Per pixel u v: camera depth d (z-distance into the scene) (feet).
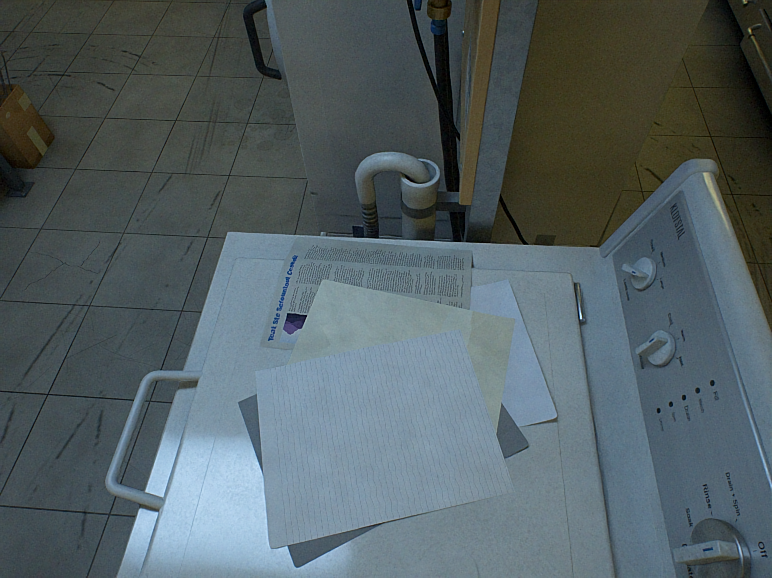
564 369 2.327
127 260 6.675
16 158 7.513
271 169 7.497
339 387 2.295
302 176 7.400
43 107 8.429
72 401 5.647
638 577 1.943
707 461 1.841
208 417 2.260
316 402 2.259
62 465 5.275
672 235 2.253
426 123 3.942
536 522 1.985
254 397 2.295
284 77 4.131
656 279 2.290
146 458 5.282
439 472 2.090
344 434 2.180
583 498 2.031
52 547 4.865
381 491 2.053
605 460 2.175
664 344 2.115
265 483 2.085
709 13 9.252
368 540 1.970
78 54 9.209
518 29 1.959
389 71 3.625
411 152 4.177
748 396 1.761
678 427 1.997
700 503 1.833
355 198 4.652
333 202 4.724
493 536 1.963
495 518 1.997
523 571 1.898
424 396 2.262
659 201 2.394
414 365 2.343
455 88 3.684
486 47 1.983
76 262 6.684
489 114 2.265
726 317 1.914
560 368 2.331
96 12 9.946
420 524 1.994
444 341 2.406
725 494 1.747
